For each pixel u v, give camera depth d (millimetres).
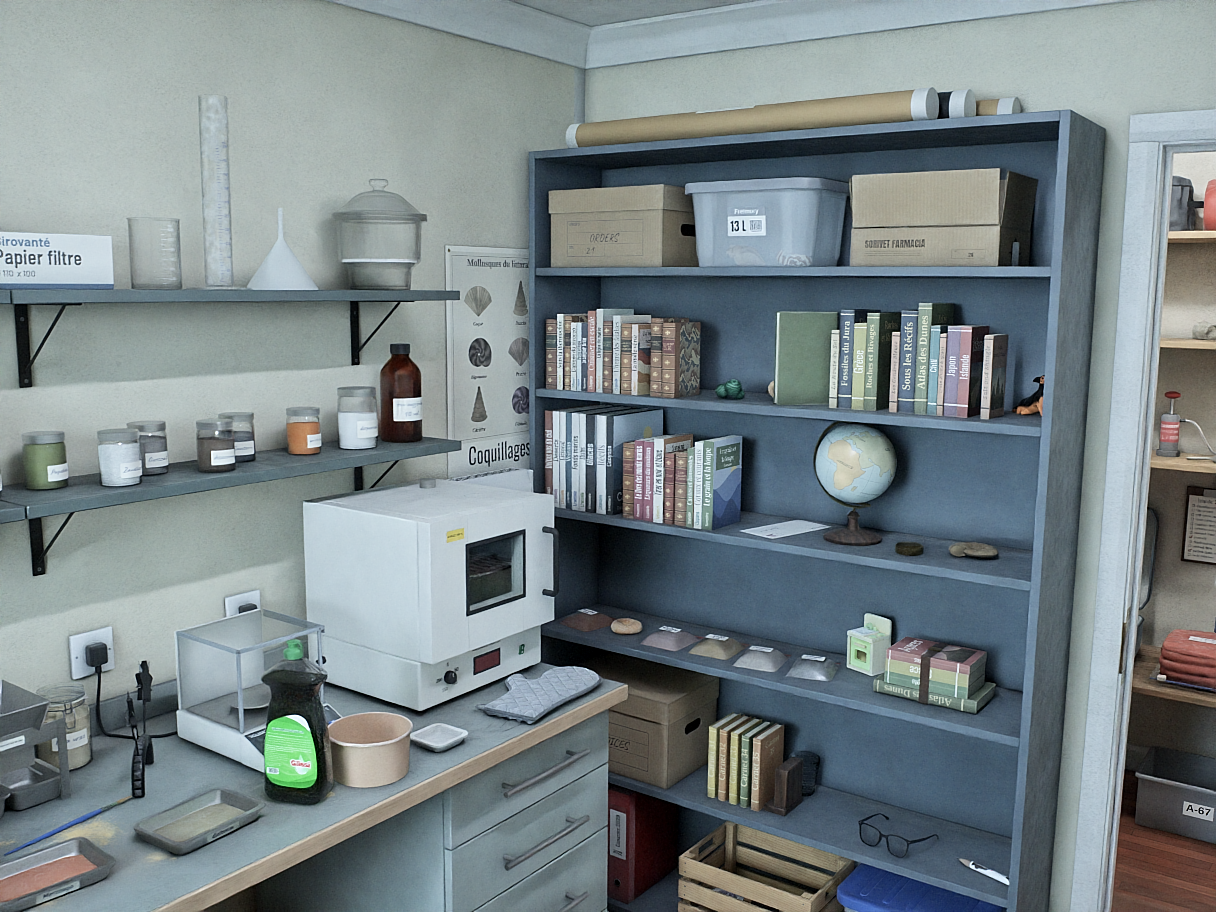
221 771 1963
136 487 1931
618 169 3112
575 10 2840
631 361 2843
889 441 2608
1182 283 3848
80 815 1789
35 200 1938
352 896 2254
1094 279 2414
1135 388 2397
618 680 3059
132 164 2078
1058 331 2207
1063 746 2588
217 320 2261
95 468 2077
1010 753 2656
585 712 2303
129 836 1723
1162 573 3996
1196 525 3898
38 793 1814
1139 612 4057
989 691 2551
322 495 2526
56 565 2032
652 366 2805
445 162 2740
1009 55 2478
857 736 2887
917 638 2760
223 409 2292
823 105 2451
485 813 2139
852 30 2668
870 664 2720
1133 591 2498
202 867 1635
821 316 2623
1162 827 3648
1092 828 2554
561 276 3047
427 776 1955
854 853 2604
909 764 2811
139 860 1651
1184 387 3883
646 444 2839
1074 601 2536
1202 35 2253
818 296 2808
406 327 2687
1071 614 2533
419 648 2201
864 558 2504
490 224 2892
